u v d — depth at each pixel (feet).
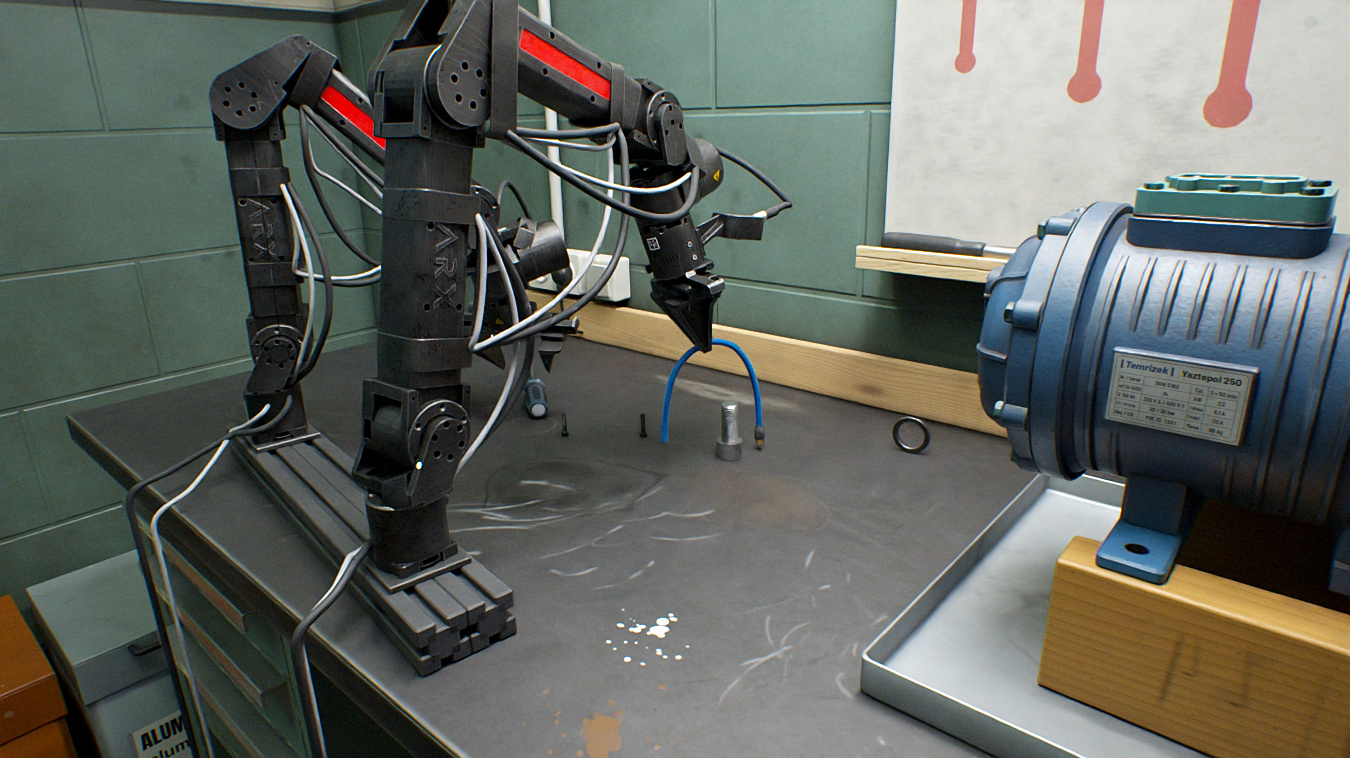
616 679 1.865
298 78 2.627
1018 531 2.446
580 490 2.826
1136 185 2.663
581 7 4.222
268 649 2.950
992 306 1.824
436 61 1.794
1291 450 1.437
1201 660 1.534
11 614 4.669
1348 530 1.454
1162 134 2.576
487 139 5.035
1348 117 2.263
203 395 3.944
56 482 5.139
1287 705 1.453
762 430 3.085
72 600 4.794
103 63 4.899
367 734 3.063
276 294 2.799
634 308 4.526
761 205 3.775
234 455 3.154
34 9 4.606
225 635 3.153
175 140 5.273
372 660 1.951
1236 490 1.571
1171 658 1.571
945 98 3.018
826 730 1.690
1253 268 1.503
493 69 1.884
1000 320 1.795
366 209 6.277
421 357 1.946
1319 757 1.439
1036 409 1.696
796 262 3.724
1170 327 1.538
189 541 2.717
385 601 1.974
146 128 5.136
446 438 1.997
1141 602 1.584
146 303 5.331
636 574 2.296
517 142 1.944
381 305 1.996
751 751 1.640
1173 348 1.531
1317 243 1.462
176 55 5.182
